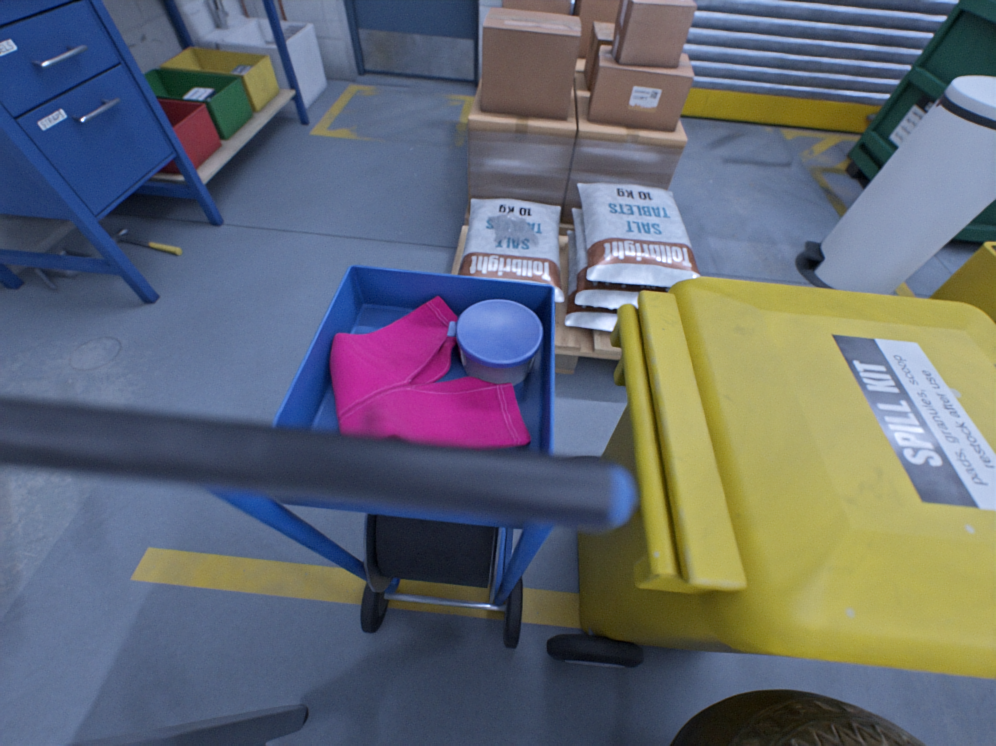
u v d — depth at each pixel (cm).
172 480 13.1
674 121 137.2
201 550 99.8
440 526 59.5
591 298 117.7
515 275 117.8
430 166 216.8
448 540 60.0
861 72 246.8
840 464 36.0
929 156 132.8
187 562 98.0
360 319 54.7
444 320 54.6
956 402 40.9
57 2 109.2
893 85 250.6
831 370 42.6
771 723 50.6
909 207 141.5
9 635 87.8
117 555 98.1
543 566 101.9
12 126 101.6
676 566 34.5
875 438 37.9
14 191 118.4
